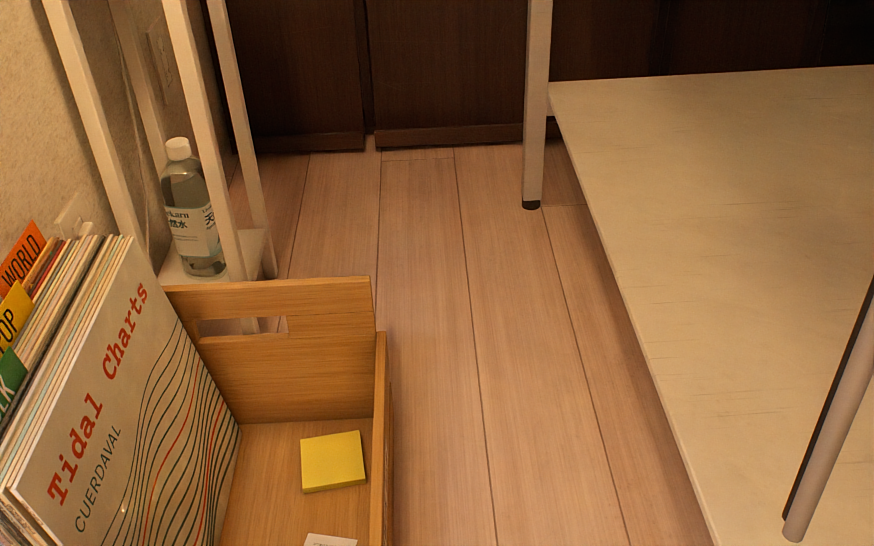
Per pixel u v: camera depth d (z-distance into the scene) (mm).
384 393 854
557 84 1279
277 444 979
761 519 621
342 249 1327
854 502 630
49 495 596
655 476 933
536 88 1259
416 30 1528
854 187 999
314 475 928
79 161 930
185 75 872
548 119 1615
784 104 1190
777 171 1037
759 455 670
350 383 970
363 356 943
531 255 1292
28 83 818
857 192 989
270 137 1554
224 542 871
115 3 996
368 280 875
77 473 636
